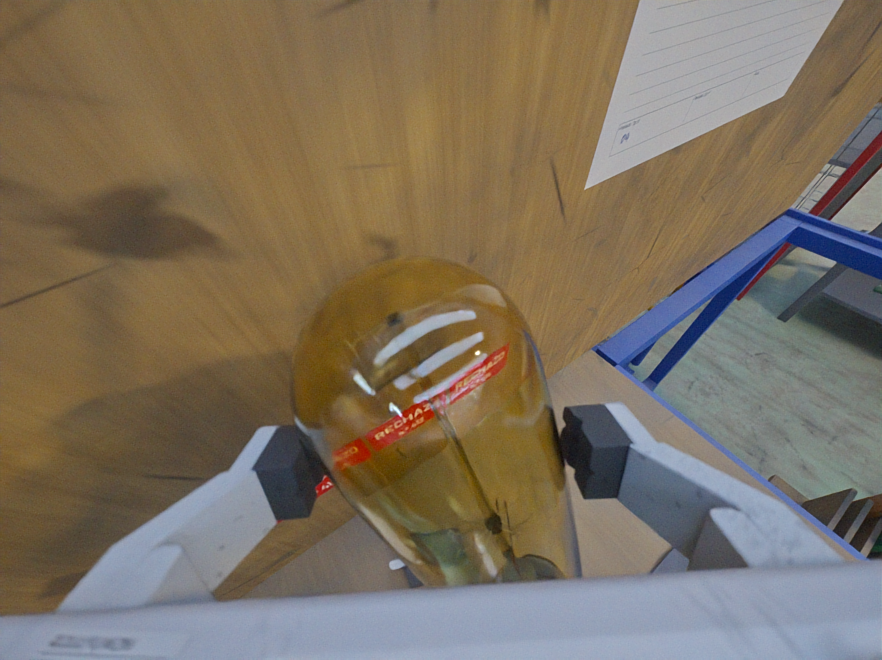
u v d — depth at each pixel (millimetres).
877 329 1591
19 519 147
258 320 153
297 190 127
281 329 164
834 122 510
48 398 123
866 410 1339
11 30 73
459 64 133
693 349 1576
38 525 154
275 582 354
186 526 63
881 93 566
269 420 200
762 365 1499
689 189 348
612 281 389
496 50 138
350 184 138
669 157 280
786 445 1269
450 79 134
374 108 125
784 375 1461
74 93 83
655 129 240
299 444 81
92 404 134
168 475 181
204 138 102
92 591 52
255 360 166
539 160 193
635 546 356
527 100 162
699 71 227
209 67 94
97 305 114
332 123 120
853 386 1409
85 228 100
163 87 91
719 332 1632
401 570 354
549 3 138
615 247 333
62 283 105
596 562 349
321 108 115
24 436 127
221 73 96
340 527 384
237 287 138
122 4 79
